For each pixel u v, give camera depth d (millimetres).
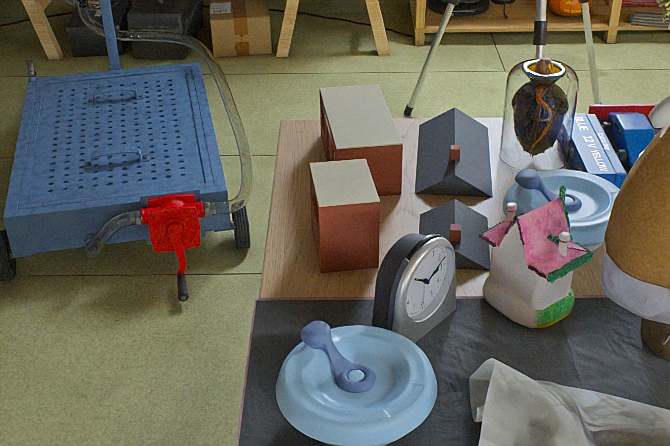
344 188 942
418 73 3183
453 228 964
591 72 2792
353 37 3476
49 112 2558
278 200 1088
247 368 838
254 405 797
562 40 3422
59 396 1849
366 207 924
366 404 736
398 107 2957
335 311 907
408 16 3659
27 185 2208
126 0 3517
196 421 1785
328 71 3208
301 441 761
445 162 1115
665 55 3288
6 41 3490
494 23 3390
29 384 1880
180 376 1894
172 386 1869
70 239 2154
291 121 1265
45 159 2327
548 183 1024
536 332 875
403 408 719
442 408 791
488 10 3508
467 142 1166
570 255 851
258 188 2535
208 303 2101
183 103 2596
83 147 2384
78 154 2347
